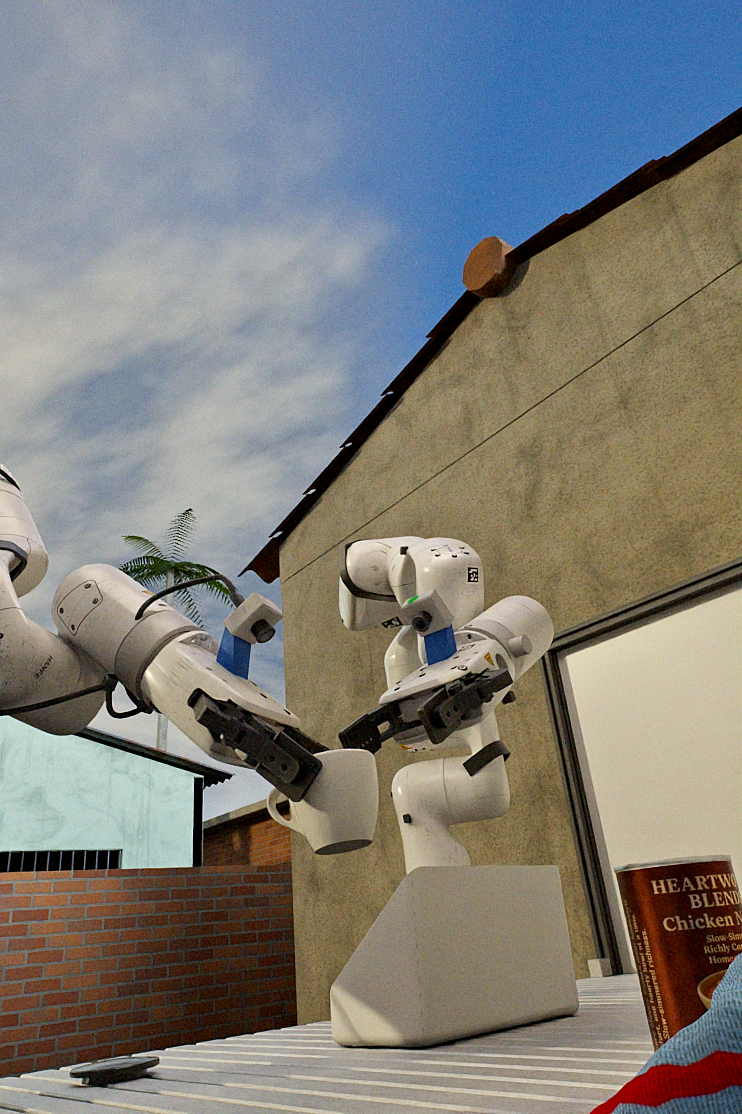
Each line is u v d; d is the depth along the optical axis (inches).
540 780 103.15
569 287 118.66
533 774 104.25
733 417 92.60
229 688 22.40
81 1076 26.48
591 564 104.15
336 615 148.81
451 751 117.09
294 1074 24.01
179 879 237.94
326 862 134.98
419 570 33.92
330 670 146.44
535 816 102.56
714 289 98.52
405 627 49.54
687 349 99.69
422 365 148.00
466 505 126.33
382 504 144.79
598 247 115.75
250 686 24.08
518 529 116.06
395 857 121.72
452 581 32.98
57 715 25.97
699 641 56.16
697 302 100.07
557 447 113.48
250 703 22.27
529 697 107.57
